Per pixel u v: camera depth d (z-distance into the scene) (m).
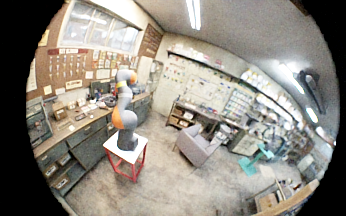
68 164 0.375
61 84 0.450
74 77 0.625
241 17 0.684
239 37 1.188
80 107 0.749
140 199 0.762
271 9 0.281
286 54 0.702
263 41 0.873
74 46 0.441
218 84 2.410
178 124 2.618
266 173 1.687
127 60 1.538
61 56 0.321
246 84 2.223
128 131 0.729
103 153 1.001
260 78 1.886
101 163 0.942
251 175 1.612
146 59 1.905
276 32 0.517
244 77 1.995
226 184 1.350
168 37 2.238
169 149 1.891
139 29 1.459
